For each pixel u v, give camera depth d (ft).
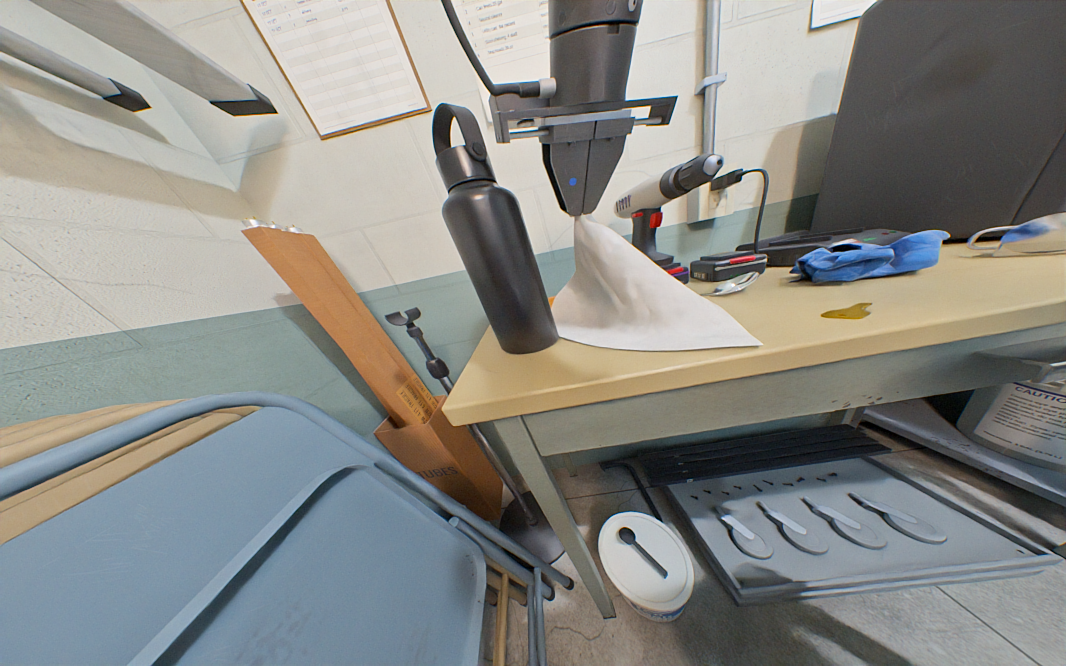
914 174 1.119
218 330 1.260
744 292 1.039
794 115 1.491
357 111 1.407
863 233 1.196
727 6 1.267
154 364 1.021
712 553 1.810
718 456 2.484
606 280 0.840
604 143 0.653
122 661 0.477
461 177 0.615
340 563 0.780
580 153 0.657
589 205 0.793
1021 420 1.845
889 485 2.044
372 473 0.988
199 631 0.508
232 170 1.536
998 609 1.473
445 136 0.666
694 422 0.783
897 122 1.116
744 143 1.551
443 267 1.868
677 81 1.400
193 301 1.203
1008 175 0.921
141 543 0.555
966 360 0.692
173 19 1.230
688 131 1.513
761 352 0.548
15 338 0.769
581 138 0.613
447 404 0.610
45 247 0.869
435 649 0.934
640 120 0.642
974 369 0.710
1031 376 0.731
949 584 1.596
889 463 2.391
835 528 1.823
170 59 0.988
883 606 1.571
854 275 0.831
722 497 2.222
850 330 0.555
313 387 1.647
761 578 1.669
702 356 0.580
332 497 0.845
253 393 0.834
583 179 0.717
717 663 1.492
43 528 0.478
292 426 0.904
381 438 1.973
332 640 0.684
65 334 0.852
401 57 1.308
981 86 0.914
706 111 1.424
